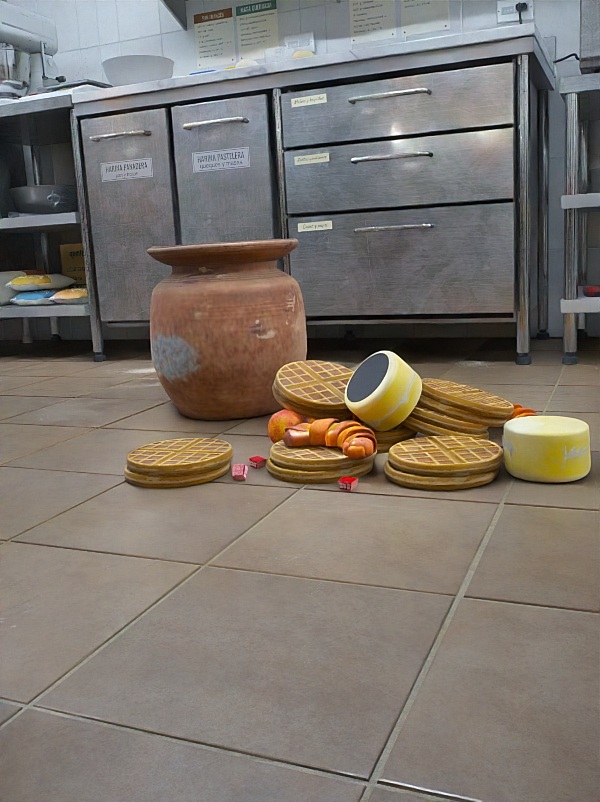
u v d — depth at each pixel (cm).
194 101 245.2
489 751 55.6
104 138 250.5
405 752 56.0
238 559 93.0
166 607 81.3
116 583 87.9
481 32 205.2
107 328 348.3
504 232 213.6
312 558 92.1
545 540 93.7
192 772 55.2
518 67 205.7
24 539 103.5
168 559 94.2
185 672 68.5
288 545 96.5
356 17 279.7
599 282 266.7
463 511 105.1
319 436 126.6
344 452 120.9
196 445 133.5
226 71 234.3
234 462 135.6
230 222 244.4
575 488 111.8
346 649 70.9
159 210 253.1
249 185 239.5
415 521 102.4
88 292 272.1
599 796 50.5
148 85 245.1
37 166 337.6
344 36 282.9
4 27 282.6
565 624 73.2
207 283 160.9
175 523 106.5
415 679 65.5
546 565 86.6
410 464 115.4
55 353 308.1
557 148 263.3
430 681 65.0
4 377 251.2
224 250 158.2
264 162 236.1
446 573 86.0
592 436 139.8
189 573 89.6
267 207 238.7
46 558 96.4
